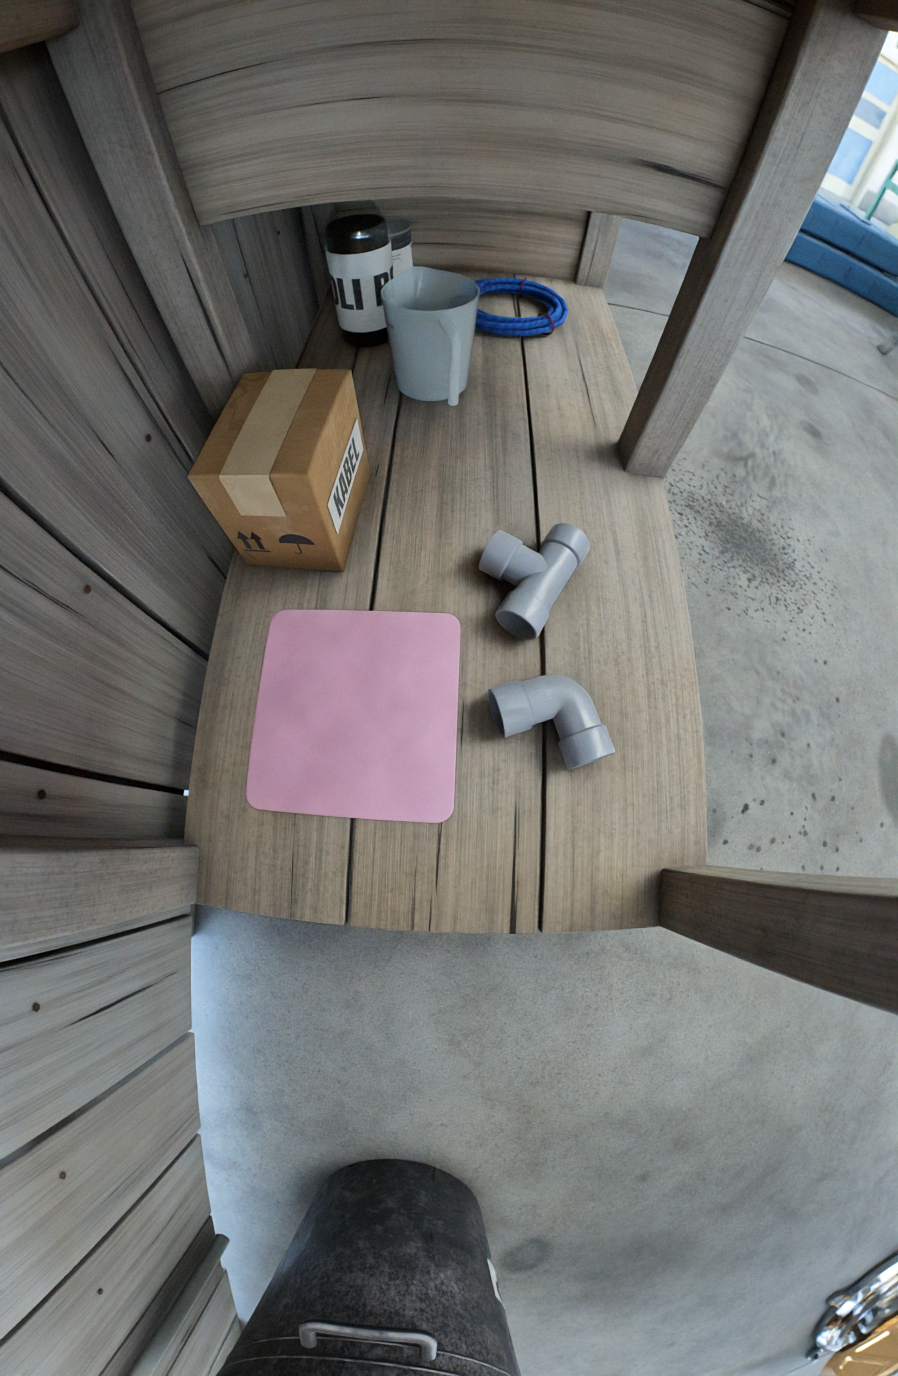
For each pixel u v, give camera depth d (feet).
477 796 1.428
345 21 0.344
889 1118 1.398
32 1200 0.471
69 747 1.064
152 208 0.701
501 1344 0.564
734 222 0.719
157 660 1.516
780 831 1.978
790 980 1.756
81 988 0.975
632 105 0.521
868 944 0.513
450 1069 1.686
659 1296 1.141
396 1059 1.698
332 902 1.332
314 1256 0.876
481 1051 1.713
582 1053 1.703
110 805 1.242
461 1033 1.739
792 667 2.225
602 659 1.556
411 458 1.794
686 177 0.680
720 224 0.776
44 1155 0.594
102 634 1.198
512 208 1.846
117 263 0.843
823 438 2.799
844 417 2.923
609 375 1.989
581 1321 1.109
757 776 2.059
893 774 2.048
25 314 0.622
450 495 1.739
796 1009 1.706
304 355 2.018
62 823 1.016
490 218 1.923
